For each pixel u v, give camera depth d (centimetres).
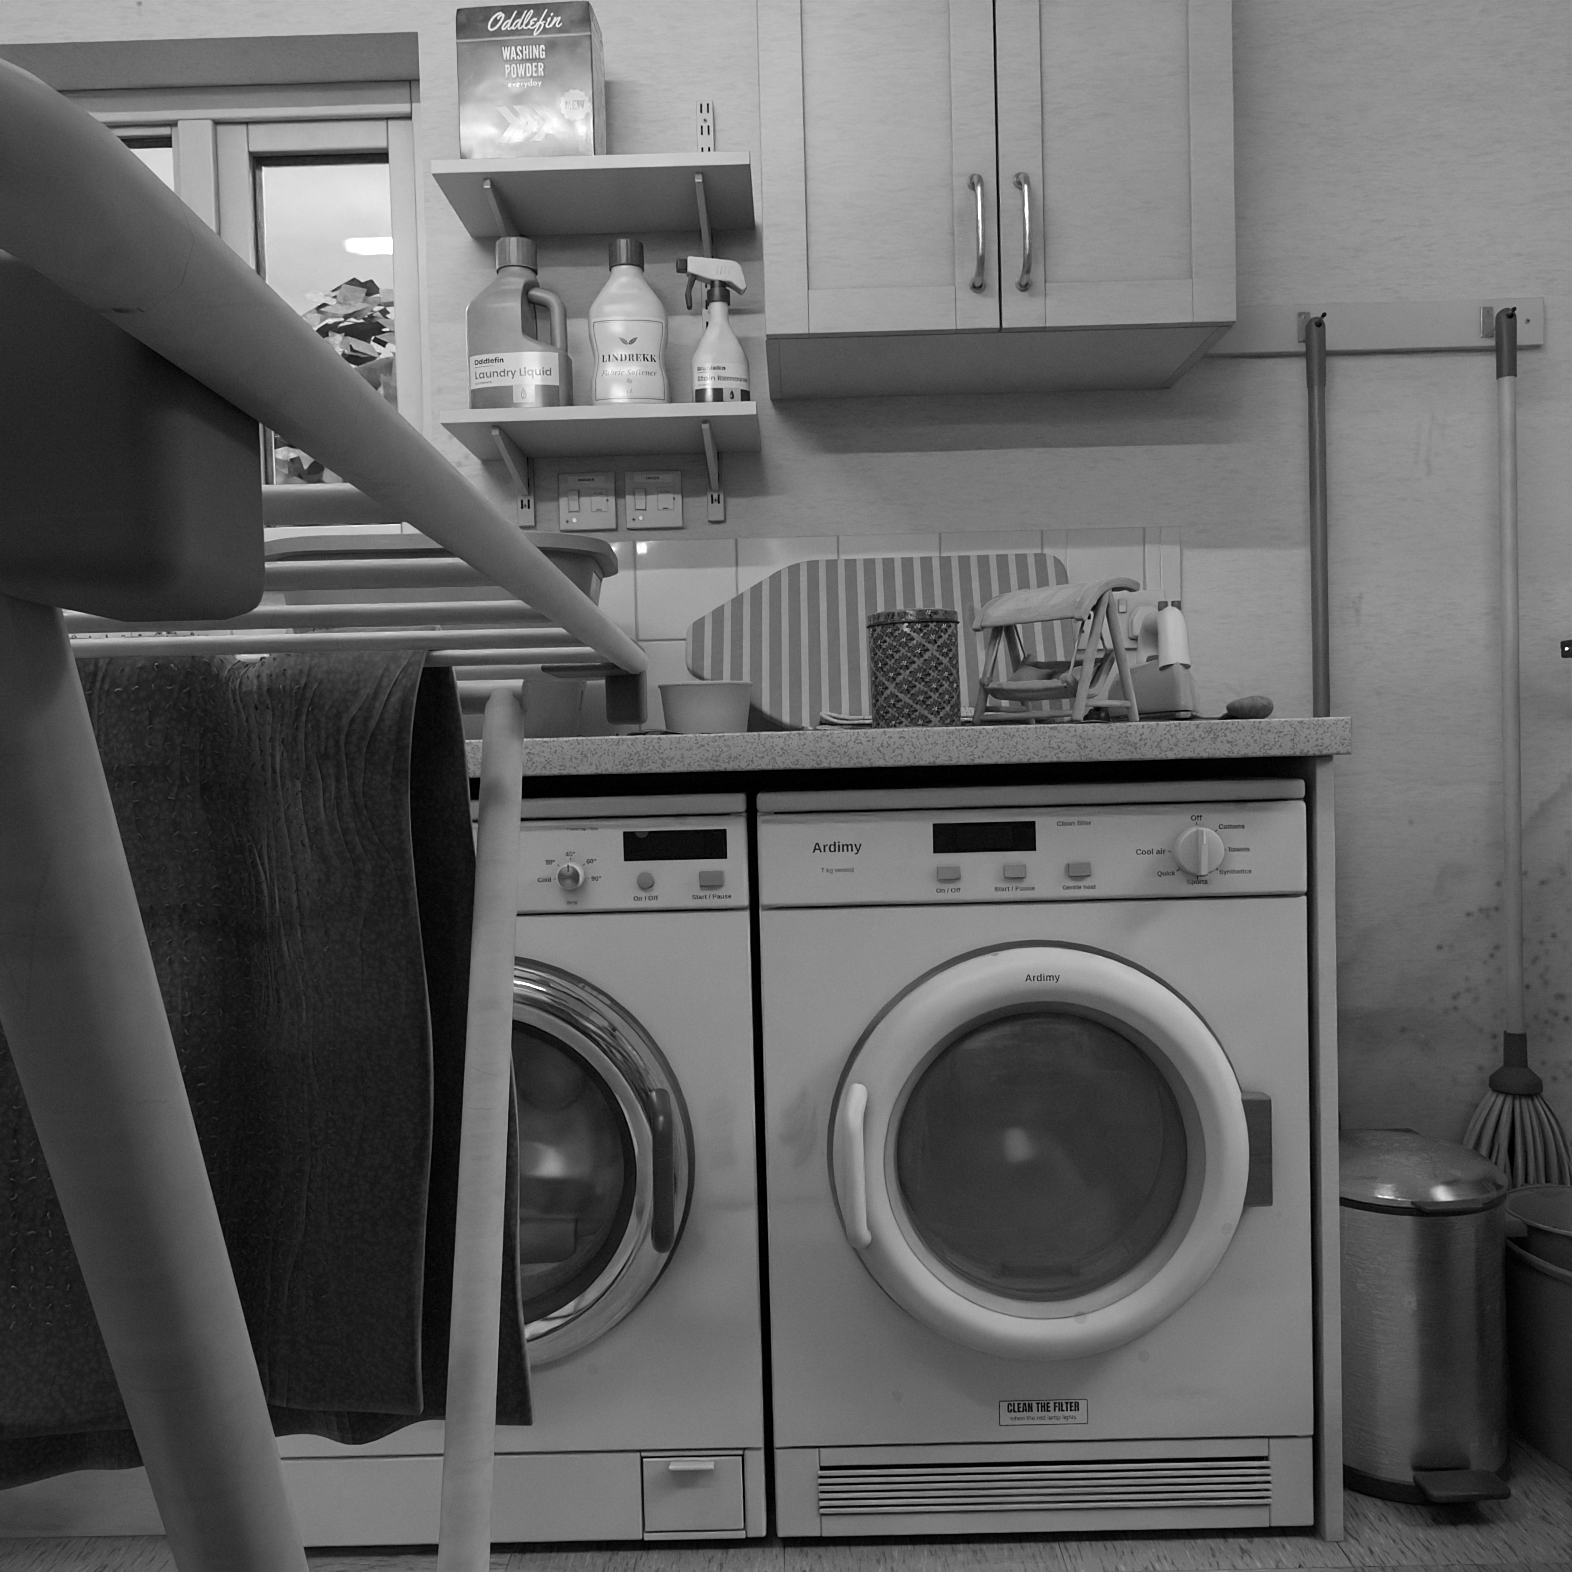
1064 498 202.3
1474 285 200.8
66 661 13.4
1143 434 201.9
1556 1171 192.1
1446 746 203.1
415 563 27.4
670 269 201.5
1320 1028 146.5
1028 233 165.8
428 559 27.6
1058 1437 148.5
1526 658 202.6
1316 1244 148.9
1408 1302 154.6
